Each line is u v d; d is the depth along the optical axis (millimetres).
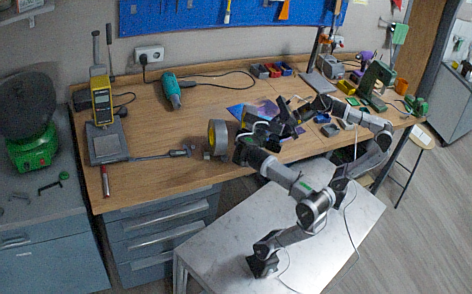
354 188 1421
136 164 1225
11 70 1230
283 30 1798
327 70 1902
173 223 1418
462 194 2680
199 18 1514
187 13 1468
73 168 1217
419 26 2931
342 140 1494
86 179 1140
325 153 1609
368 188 2573
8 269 1174
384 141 1039
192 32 1571
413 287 1899
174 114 1463
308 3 1708
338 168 1289
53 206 1078
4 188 1083
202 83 1653
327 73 1908
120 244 1356
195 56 1678
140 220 1276
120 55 1482
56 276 1364
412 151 3040
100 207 1072
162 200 1220
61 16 1201
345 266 2025
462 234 2282
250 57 1838
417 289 1884
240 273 1073
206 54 1699
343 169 1274
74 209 1091
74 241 1250
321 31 1677
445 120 3088
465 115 2889
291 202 1322
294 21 1763
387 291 1885
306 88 1778
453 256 2098
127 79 1564
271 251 970
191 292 1798
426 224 2347
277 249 1031
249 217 1245
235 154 925
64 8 1182
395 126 1670
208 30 1602
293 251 1158
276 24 1725
